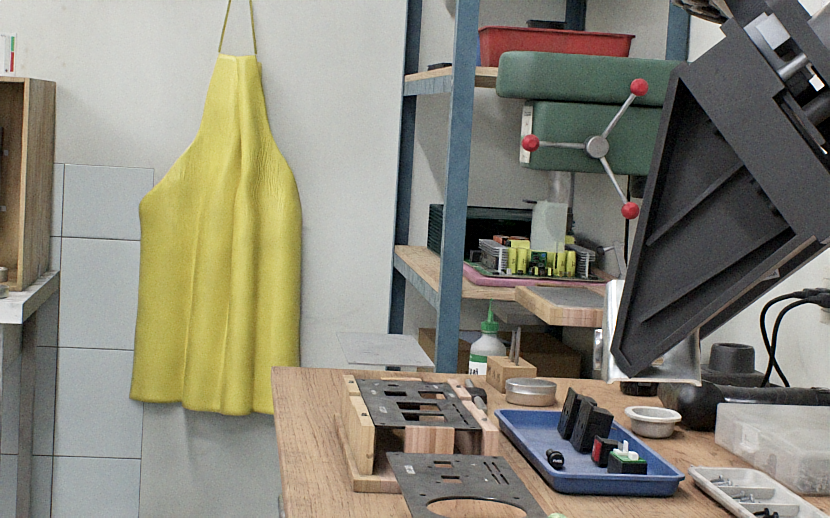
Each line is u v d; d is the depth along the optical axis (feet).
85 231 11.811
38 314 11.834
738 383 6.752
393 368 11.994
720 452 5.623
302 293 12.036
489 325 8.704
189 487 12.088
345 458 5.063
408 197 11.879
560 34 9.187
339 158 11.966
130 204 11.827
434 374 6.969
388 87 11.954
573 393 5.655
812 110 1.560
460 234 8.968
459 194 8.945
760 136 1.555
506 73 7.865
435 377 6.889
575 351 11.047
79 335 11.881
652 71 7.864
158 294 11.776
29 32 11.634
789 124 1.546
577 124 7.873
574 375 10.925
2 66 10.222
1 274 10.519
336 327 12.089
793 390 6.069
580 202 11.663
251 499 12.148
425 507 3.809
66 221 11.789
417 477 4.123
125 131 11.777
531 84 7.802
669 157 1.645
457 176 8.934
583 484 4.816
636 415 5.790
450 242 8.966
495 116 12.062
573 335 11.679
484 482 4.112
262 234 11.758
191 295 11.898
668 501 4.824
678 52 9.000
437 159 12.046
